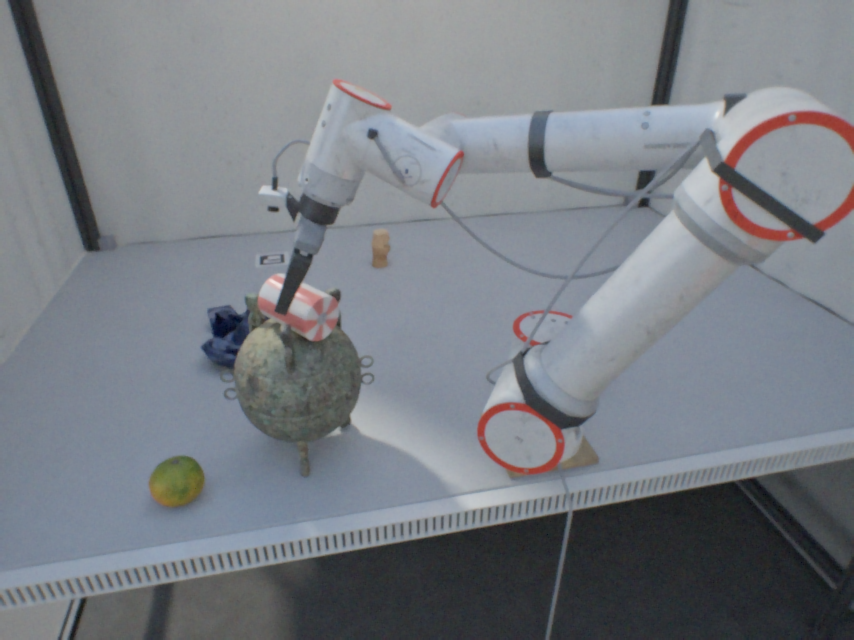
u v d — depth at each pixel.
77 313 1.398
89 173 1.672
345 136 0.700
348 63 1.677
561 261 1.656
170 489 0.831
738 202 0.524
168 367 1.191
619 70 1.857
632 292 0.623
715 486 1.934
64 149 1.588
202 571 0.809
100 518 0.844
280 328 0.860
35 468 0.934
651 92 1.913
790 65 1.421
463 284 1.527
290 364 0.810
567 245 1.762
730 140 0.527
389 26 1.652
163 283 1.542
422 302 1.438
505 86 1.806
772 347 1.246
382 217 1.931
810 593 1.581
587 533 1.769
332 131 0.703
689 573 1.642
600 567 1.662
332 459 0.952
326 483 0.905
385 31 1.656
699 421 1.031
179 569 0.797
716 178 0.542
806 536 1.496
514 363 0.759
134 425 1.029
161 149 1.681
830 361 1.197
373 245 1.592
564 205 2.052
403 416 1.048
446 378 1.152
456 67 1.744
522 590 1.600
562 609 1.549
